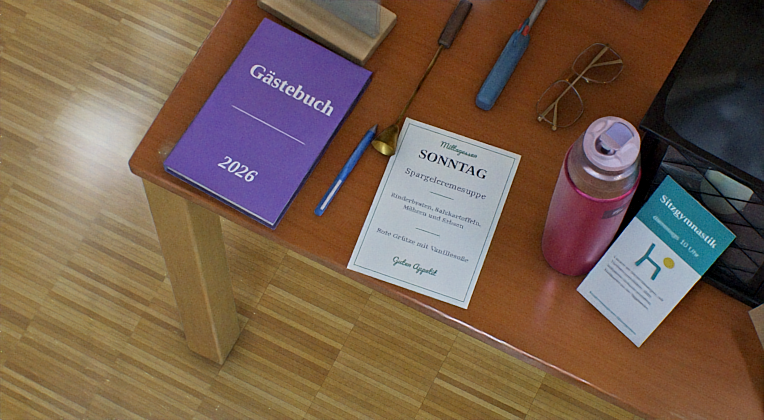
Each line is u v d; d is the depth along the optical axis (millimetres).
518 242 1854
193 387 2548
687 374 1793
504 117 1920
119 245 2645
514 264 1843
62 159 2706
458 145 1902
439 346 2586
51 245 2642
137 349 2572
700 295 1832
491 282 1833
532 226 1863
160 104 2753
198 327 2418
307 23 1942
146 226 2660
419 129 1909
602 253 1783
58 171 2697
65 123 2734
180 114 1912
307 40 1932
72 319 2590
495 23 1973
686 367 1796
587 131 1581
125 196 2681
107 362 2561
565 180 1638
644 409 1776
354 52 1927
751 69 1557
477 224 1861
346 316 2603
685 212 1690
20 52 2789
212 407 2535
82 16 2821
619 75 1947
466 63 1949
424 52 1954
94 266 2628
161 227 2066
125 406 2532
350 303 2612
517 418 2539
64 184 2687
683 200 1685
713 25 1655
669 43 1968
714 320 1820
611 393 1782
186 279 2221
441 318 1826
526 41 1937
